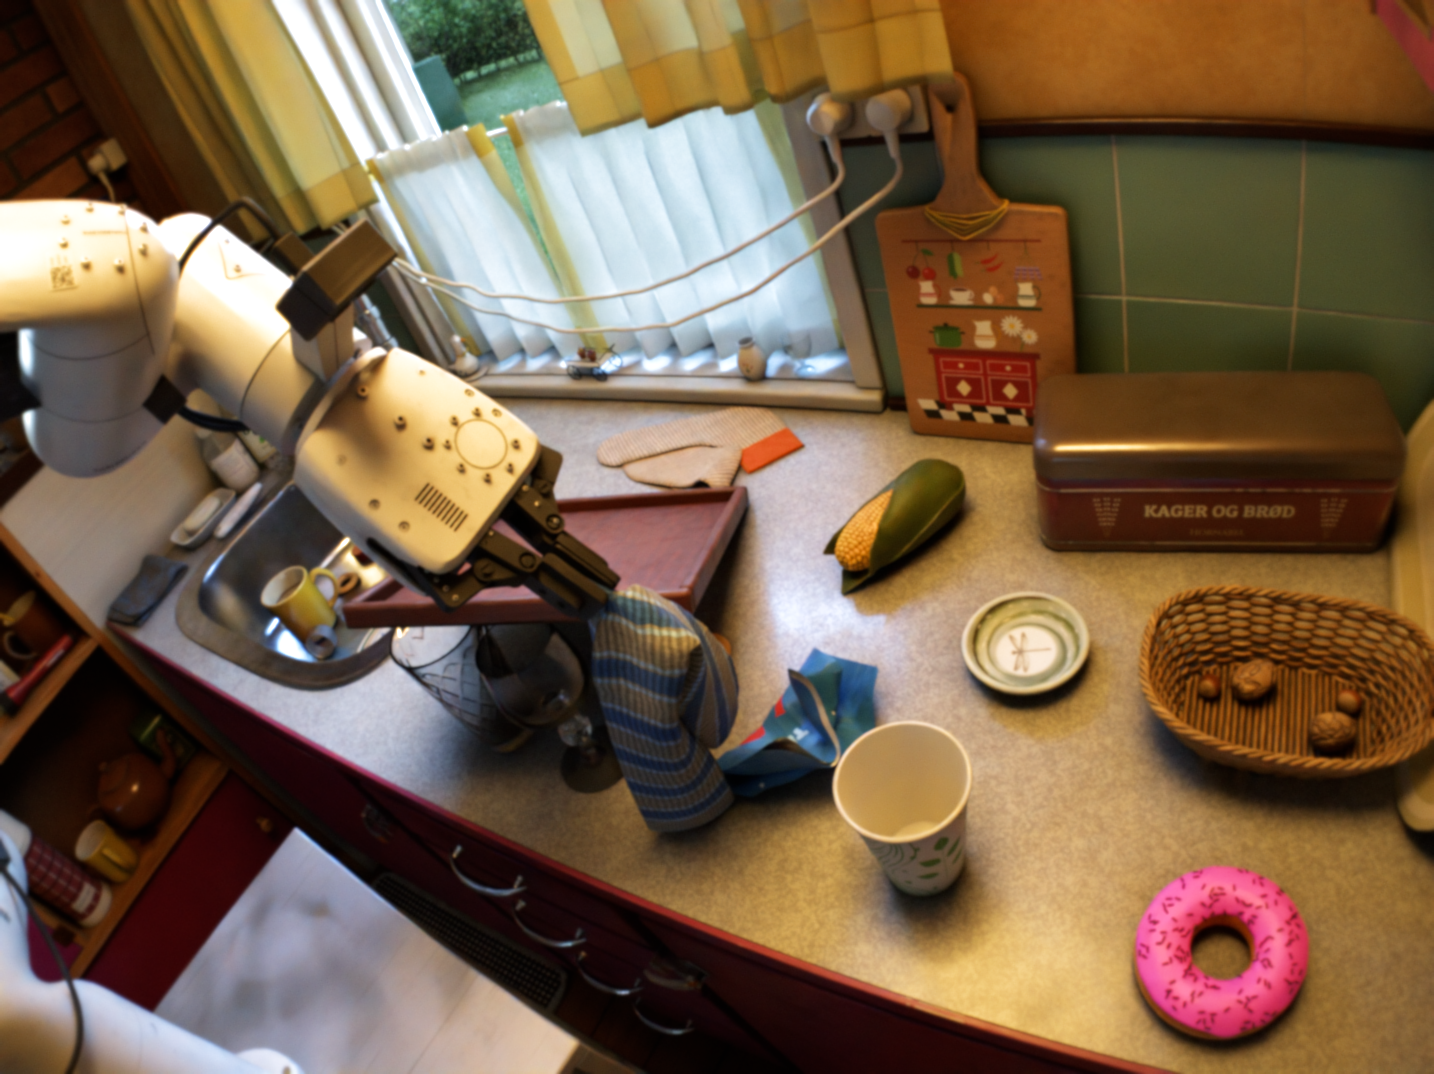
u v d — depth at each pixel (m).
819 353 0.956
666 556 0.692
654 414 1.040
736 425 0.965
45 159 1.110
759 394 0.968
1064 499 0.658
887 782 0.532
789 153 0.777
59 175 1.141
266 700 0.872
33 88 1.056
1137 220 0.638
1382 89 0.464
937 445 0.845
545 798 0.675
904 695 0.648
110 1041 0.367
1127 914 0.476
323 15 0.909
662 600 0.474
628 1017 1.316
